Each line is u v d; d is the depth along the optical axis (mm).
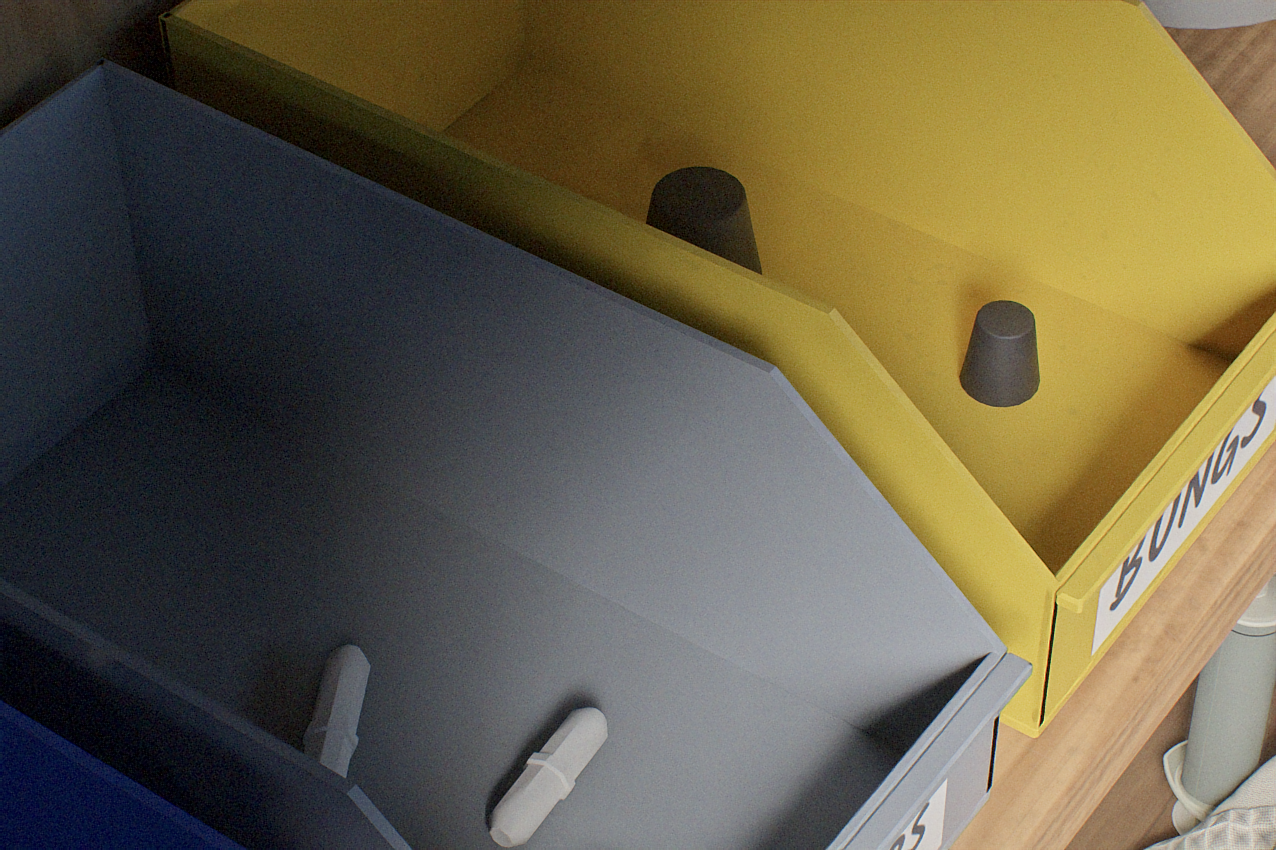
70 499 531
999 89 549
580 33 612
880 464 470
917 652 465
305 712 492
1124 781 1199
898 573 456
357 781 481
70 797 400
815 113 583
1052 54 535
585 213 479
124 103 511
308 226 499
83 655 411
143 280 543
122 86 509
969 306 567
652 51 601
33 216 510
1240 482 532
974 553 469
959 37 547
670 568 493
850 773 480
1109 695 496
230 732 397
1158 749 1211
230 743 399
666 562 493
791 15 571
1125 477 531
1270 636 1086
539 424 492
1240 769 1139
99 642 407
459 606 510
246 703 494
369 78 580
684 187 561
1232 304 545
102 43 525
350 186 485
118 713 415
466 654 501
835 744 485
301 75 506
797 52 576
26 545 523
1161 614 510
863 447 471
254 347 533
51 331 527
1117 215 549
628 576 503
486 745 486
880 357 556
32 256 514
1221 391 497
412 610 509
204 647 504
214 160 505
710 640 499
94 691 415
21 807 412
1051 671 479
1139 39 521
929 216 580
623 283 483
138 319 548
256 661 501
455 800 477
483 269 476
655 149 605
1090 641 492
